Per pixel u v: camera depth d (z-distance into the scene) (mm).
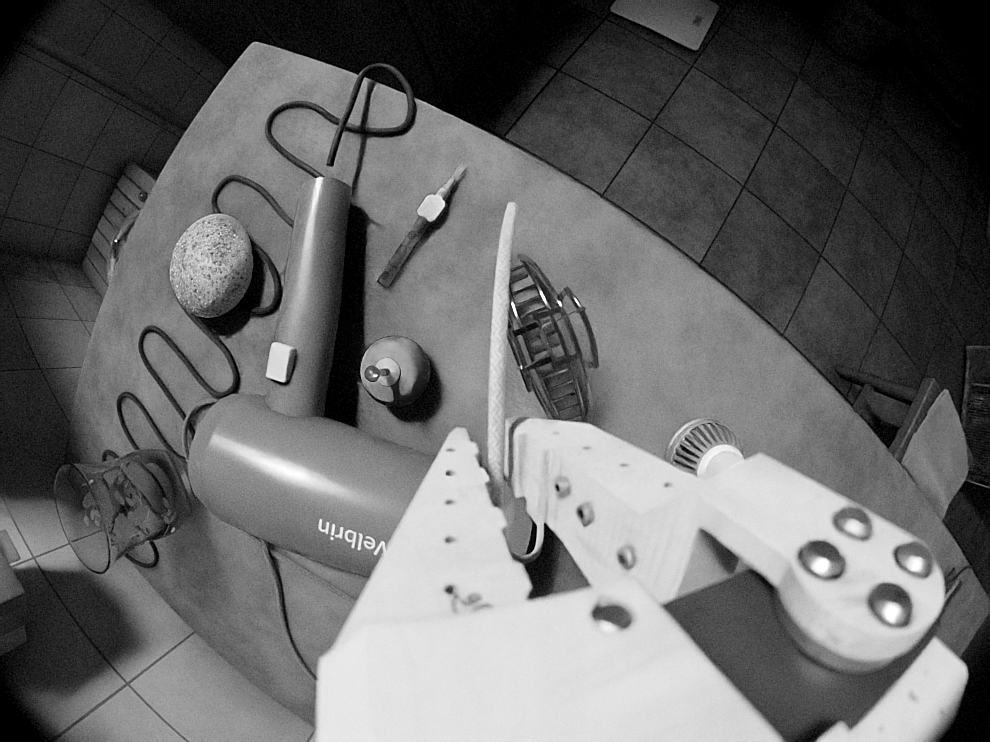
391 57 675
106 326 287
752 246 958
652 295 234
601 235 236
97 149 538
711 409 233
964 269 829
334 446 201
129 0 360
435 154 245
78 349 475
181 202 271
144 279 278
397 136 248
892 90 822
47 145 413
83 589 228
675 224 982
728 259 969
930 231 853
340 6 477
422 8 615
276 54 257
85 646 186
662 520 53
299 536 186
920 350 885
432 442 253
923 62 727
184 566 285
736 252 965
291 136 257
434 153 245
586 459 77
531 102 1013
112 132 548
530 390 195
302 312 214
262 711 265
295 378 212
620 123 984
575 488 77
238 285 243
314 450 196
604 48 974
